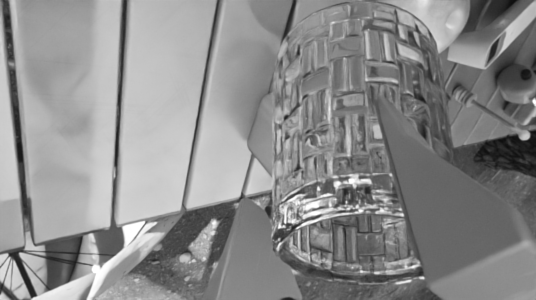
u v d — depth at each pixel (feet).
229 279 0.503
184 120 1.249
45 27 0.909
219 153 1.405
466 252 0.272
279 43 1.265
